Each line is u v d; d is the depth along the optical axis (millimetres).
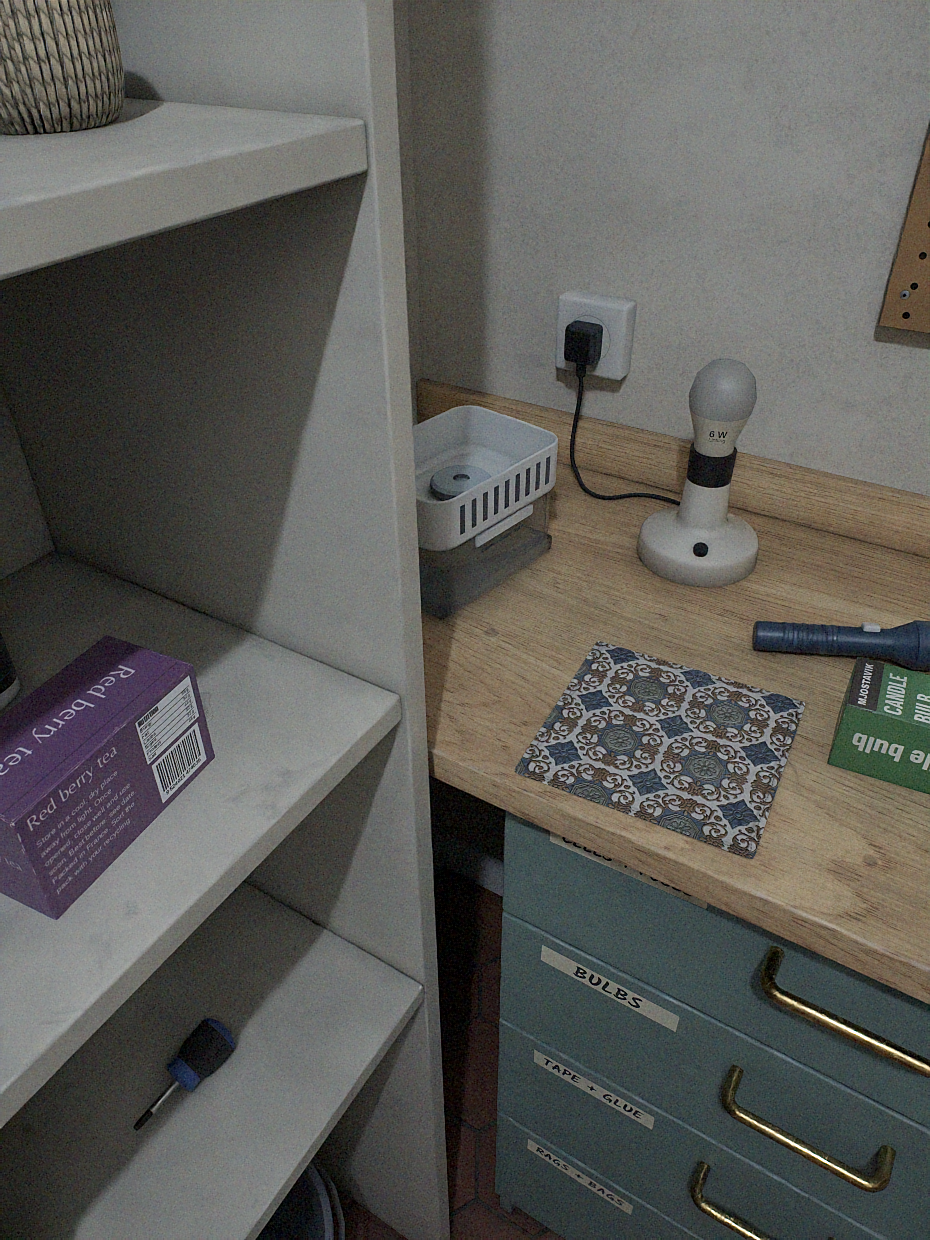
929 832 633
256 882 887
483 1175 1287
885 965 566
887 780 670
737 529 895
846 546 933
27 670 630
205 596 672
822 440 925
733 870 609
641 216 906
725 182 849
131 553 696
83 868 475
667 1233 980
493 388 1107
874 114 761
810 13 748
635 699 747
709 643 807
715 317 919
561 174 927
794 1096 735
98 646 529
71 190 295
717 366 800
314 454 531
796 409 923
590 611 847
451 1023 1469
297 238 457
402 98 959
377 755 659
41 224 289
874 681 670
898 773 662
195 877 488
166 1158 693
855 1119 708
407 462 515
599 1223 1059
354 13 381
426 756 660
